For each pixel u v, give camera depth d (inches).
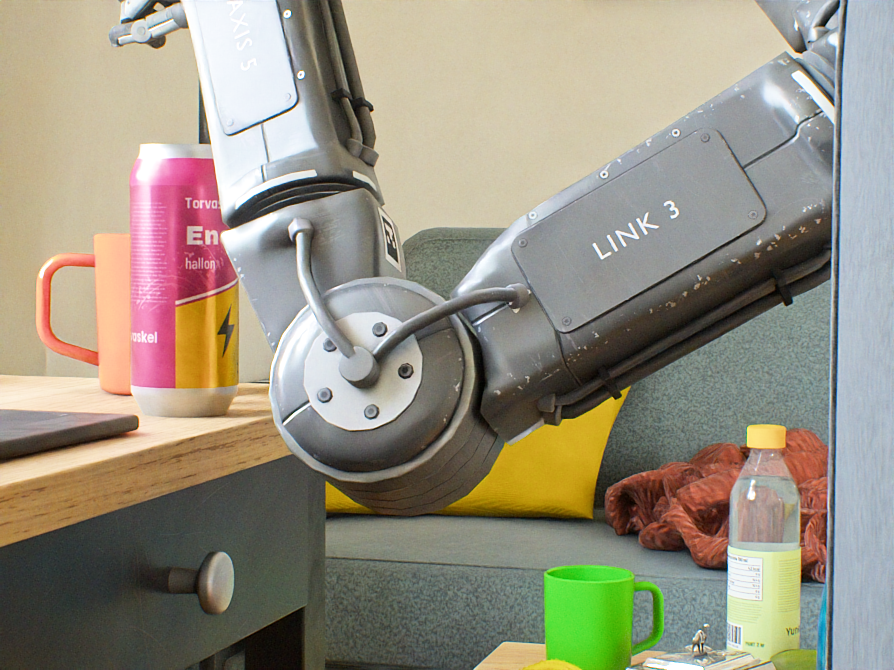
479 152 128.14
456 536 97.76
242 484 43.22
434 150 128.97
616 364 33.61
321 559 48.84
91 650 36.31
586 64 125.93
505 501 101.66
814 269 34.02
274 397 33.44
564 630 68.68
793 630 69.69
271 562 45.01
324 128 35.03
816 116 32.23
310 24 36.31
